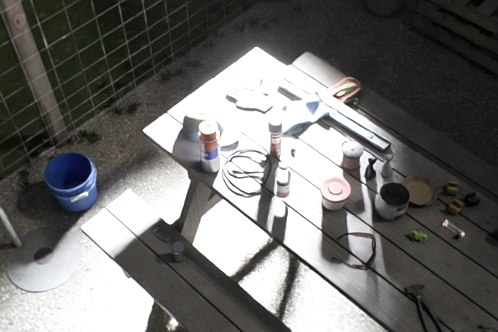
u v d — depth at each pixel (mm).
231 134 2824
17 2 2981
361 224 2578
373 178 2712
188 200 2863
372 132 2839
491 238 2539
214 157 2652
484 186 3065
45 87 3407
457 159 3161
